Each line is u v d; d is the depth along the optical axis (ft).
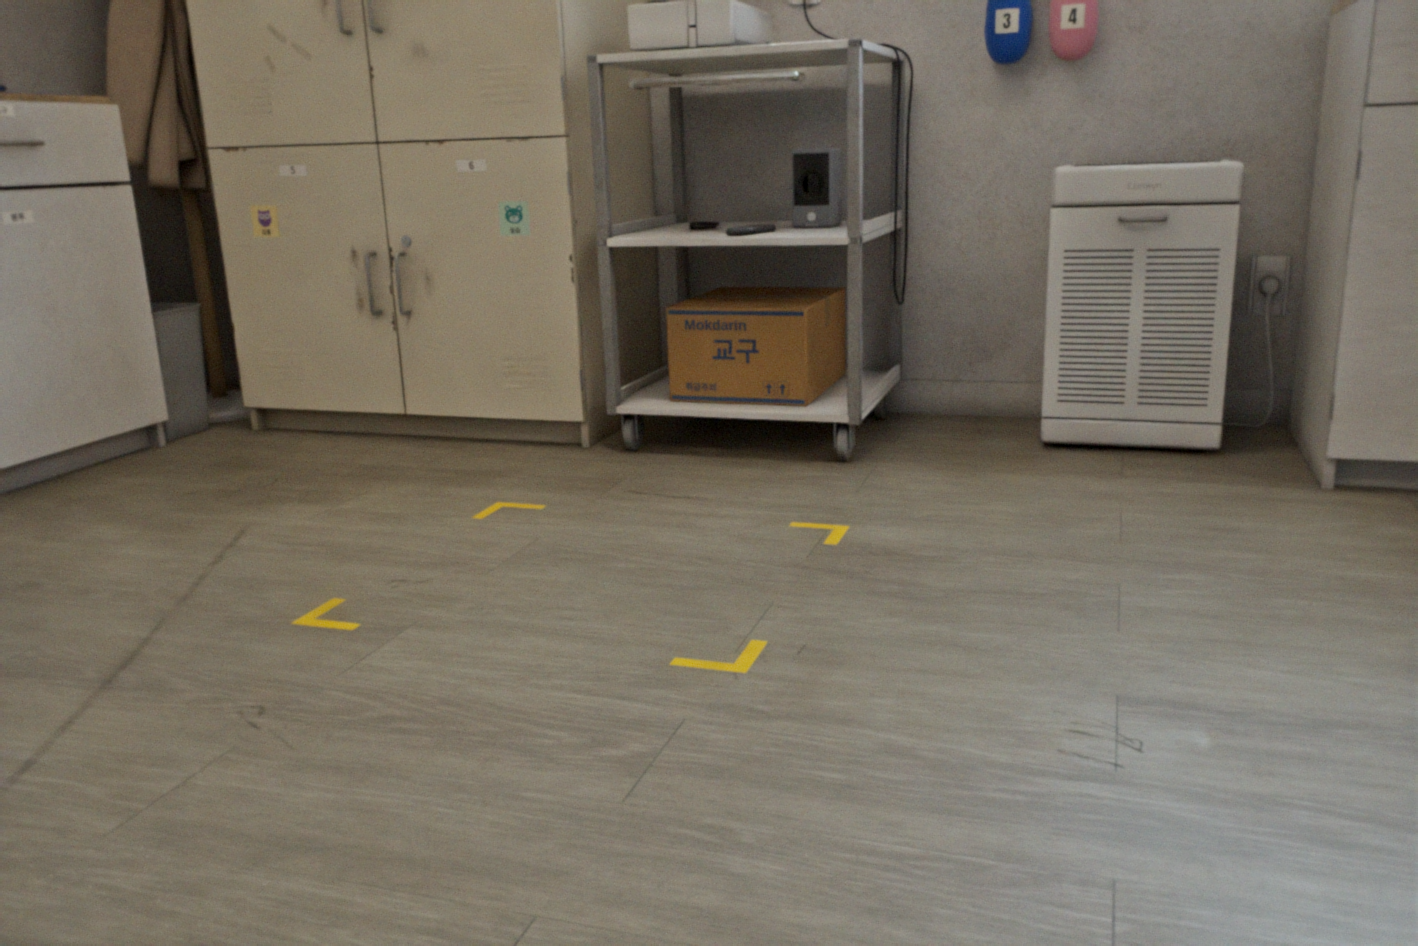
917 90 8.728
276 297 9.026
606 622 5.399
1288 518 6.519
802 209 8.282
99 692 4.871
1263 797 3.822
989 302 8.952
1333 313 6.948
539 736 4.368
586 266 8.380
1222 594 5.488
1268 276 8.296
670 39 7.866
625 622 5.391
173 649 5.273
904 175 8.910
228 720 4.585
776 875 3.493
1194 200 7.448
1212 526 6.429
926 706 4.498
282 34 8.441
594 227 8.473
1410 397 6.701
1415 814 3.708
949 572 5.876
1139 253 7.620
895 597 5.578
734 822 3.771
